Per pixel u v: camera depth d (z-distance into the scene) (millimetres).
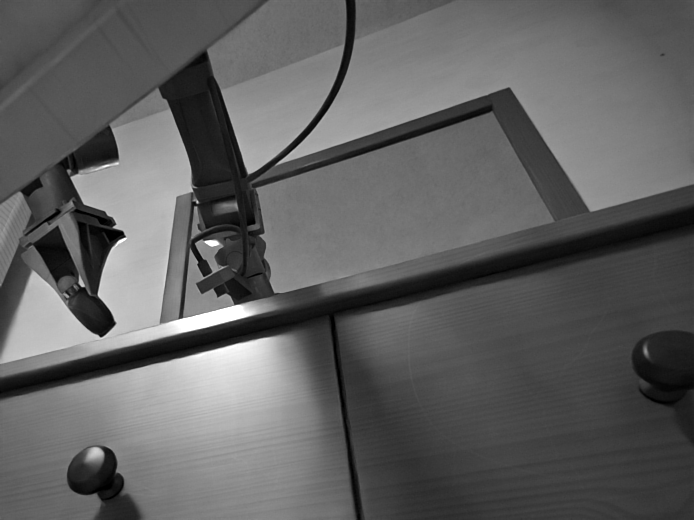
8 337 1375
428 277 378
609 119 1148
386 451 319
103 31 208
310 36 1735
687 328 308
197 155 635
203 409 383
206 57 562
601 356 313
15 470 406
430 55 1539
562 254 366
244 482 337
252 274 699
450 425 316
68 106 229
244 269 659
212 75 570
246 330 416
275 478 331
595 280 345
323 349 381
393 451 317
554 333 331
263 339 406
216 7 203
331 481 318
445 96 1396
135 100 227
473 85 1383
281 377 378
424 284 383
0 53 243
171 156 1686
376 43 1686
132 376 428
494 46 1457
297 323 405
